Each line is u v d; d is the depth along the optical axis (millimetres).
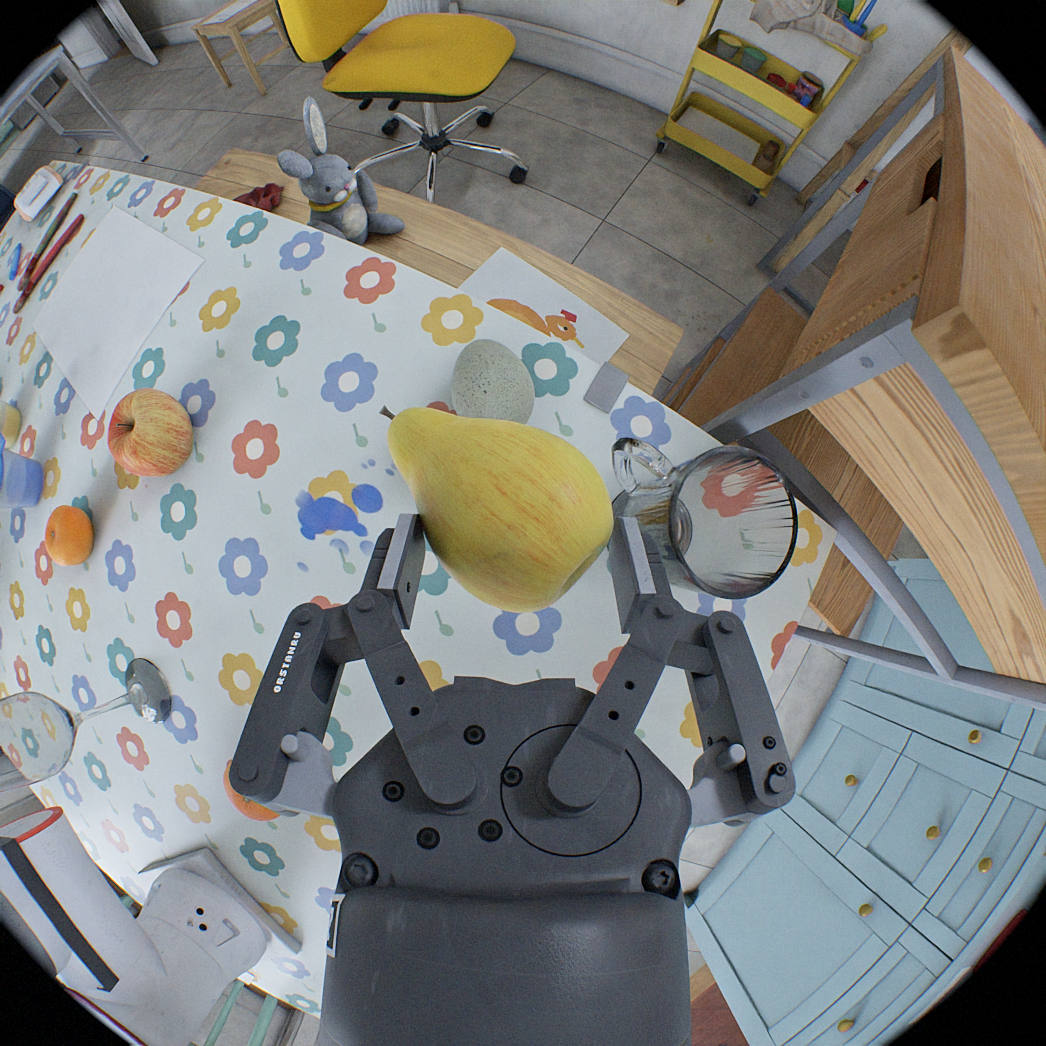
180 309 338
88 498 321
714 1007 933
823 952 452
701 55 712
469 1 986
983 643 278
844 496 620
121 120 1217
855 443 277
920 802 525
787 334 640
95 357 332
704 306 1141
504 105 1199
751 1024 410
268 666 102
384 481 329
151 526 321
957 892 294
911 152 227
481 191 1158
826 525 335
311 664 107
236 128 1186
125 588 316
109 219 348
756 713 92
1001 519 184
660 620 116
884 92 600
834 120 833
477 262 662
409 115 1188
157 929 188
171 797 299
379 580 129
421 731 87
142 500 323
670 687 321
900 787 597
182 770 303
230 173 678
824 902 561
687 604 327
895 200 223
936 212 150
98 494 322
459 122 1048
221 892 271
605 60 1090
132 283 340
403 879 65
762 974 524
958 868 329
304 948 287
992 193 120
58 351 332
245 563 322
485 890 64
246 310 339
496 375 276
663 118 1213
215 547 322
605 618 325
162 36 1186
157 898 226
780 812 891
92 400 328
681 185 1181
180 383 332
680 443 336
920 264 149
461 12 1048
